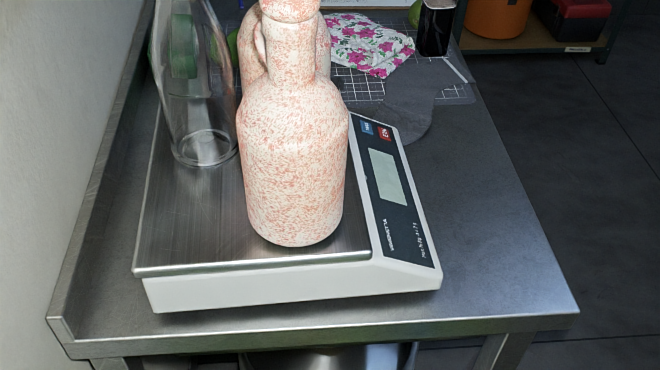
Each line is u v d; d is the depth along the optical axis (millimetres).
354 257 583
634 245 1848
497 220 763
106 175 744
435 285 652
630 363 1545
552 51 2561
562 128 2280
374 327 647
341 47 1016
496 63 2615
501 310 661
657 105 2412
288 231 553
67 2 705
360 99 947
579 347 1576
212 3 1181
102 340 621
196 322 639
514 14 2482
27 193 577
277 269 598
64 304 594
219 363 1513
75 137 714
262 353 1168
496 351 749
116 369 690
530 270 704
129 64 920
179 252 574
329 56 615
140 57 947
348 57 1000
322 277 614
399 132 887
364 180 701
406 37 1021
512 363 767
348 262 606
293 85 468
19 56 571
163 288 594
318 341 659
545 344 1580
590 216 1936
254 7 590
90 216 683
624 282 1740
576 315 666
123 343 627
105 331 628
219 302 624
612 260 1801
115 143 789
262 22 442
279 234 559
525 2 2461
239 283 604
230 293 615
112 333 626
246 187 548
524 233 748
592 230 1890
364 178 704
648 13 2995
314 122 475
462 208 778
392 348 1184
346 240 592
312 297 639
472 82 992
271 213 540
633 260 1803
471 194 798
